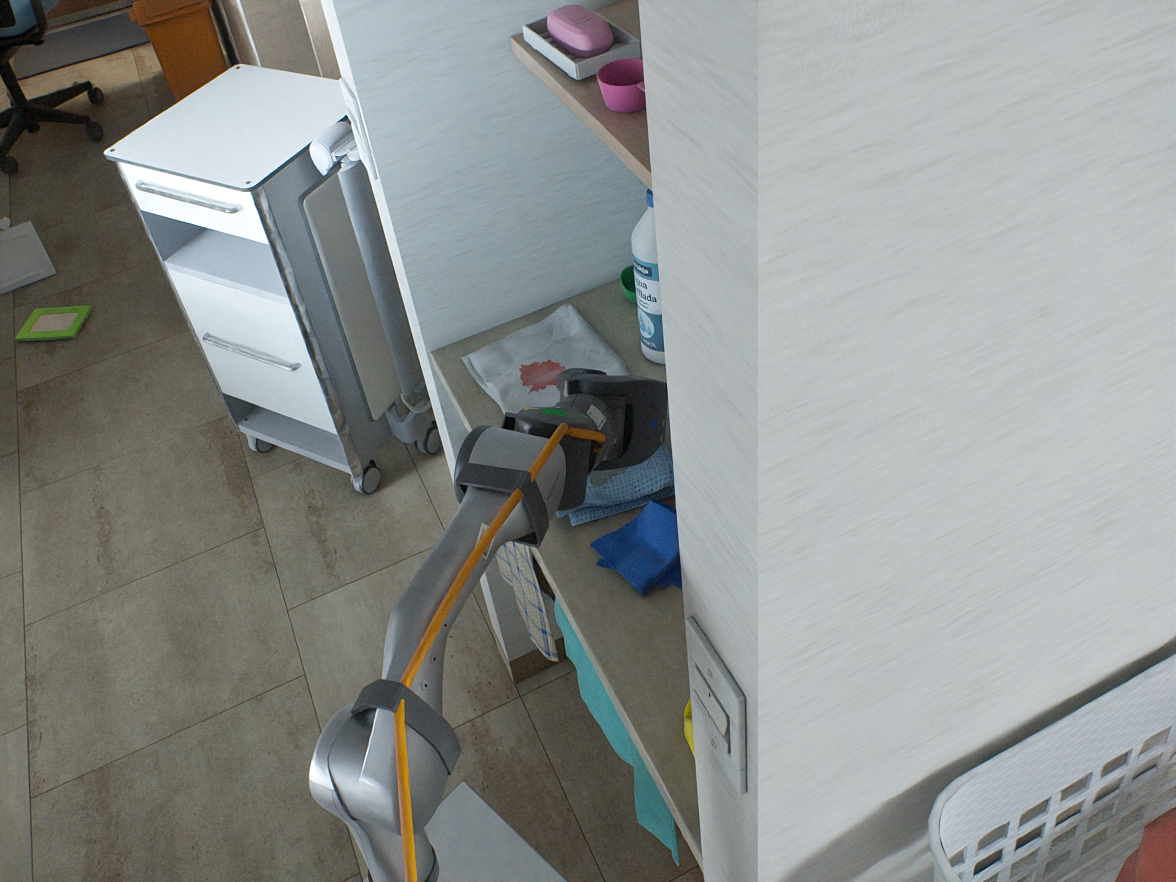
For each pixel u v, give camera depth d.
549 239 1.589
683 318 0.528
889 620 0.650
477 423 1.478
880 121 0.412
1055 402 0.588
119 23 5.268
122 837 2.047
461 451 0.771
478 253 1.548
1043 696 0.835
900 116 0.415
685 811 1.031
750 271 0.436
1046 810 0.907
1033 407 0.581
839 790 0.766
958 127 0.432
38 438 2.969
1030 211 0.483
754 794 0.718
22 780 2.166
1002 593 0.697
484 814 1.139
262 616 2.405
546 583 1.700
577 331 1.582
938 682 0.733
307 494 2.677
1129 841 1.017
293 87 2.332
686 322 0.526
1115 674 0.877
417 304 1.553
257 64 3.024
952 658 0.721
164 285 3.470
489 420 1.480
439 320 1.586
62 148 4.316
